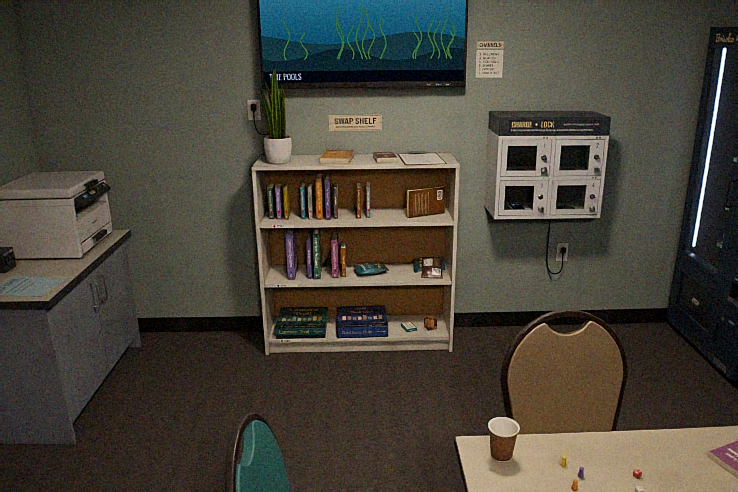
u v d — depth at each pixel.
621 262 3.792
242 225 3.656
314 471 2.619
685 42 3.360
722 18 3.320
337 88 3.406
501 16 3.298
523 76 3.406
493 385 3.255
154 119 3.436
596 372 1.965
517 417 1.965
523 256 3.763
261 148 3.506
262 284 3.437
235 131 3.471
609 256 3.777
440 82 3.311
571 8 3.291
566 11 3.295
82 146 3.476
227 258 3.722
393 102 3.438
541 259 3.773
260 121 3.456
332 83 3.299
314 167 3.220
